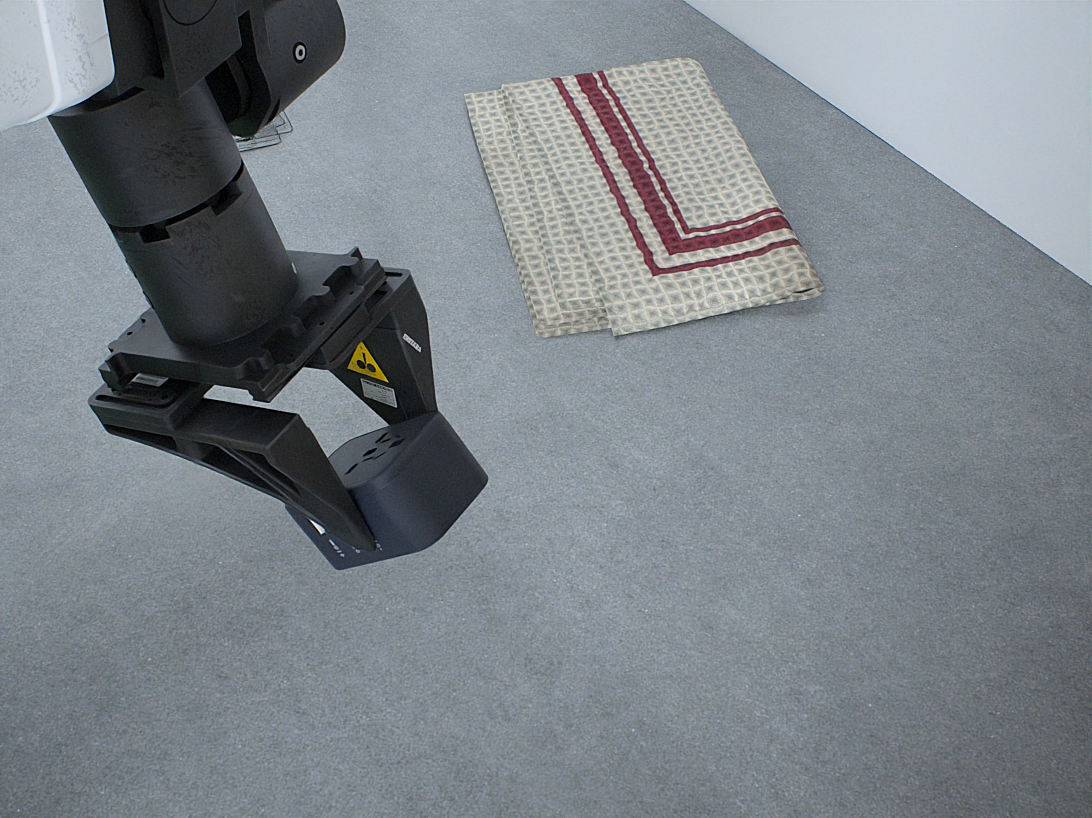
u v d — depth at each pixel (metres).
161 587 0.755
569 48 1.100
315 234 0.949
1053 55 0.868
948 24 0.926
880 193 0.983
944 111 0.962
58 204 0.969
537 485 0.804
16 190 0.978
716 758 0.689
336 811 0.669
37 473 0.807
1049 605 0.751
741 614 0.746
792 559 0.770
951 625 0.742
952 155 0.973
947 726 0.702
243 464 0.601
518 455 0.819
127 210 0.532
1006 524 0.788
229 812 0.668
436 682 0.717
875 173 0.998
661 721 0.703
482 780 0.680
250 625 0.739
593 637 0.735
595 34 1.114
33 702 0.707
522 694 0.712
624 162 0.986
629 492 0.801
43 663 0.722
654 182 0.971
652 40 1.109
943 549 0.776
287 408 0.843
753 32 1.091
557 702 0.709
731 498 0.799
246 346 0.559
